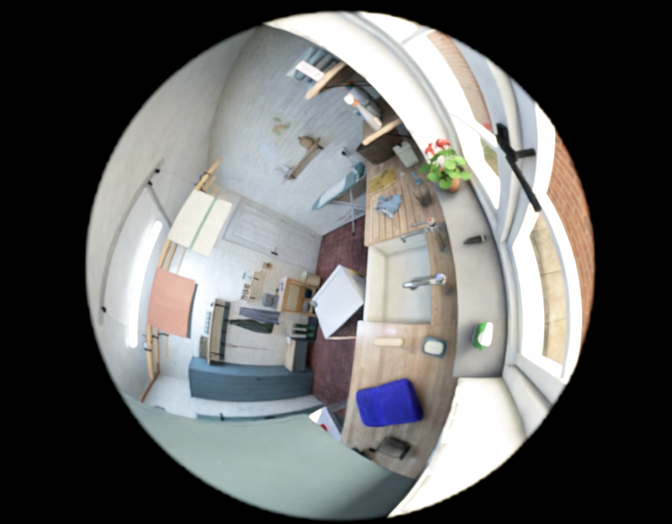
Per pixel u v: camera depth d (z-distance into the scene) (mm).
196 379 953
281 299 2225
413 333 624
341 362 1936
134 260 487
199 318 1510
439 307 574
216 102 543
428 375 484
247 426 145
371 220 1099
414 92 233
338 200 2329
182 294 543
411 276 977
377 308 1000
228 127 951
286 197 2335
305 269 3044
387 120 461
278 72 469
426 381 476
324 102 861
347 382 1720
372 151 1108
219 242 1923
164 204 808
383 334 743
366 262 2231
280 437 147
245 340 1962
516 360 146
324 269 3010
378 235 1001
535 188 69
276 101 796
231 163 1517
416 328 623
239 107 744
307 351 2597
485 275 333
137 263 545
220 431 95
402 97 269
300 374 2064
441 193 526
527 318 150
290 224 2950
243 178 1847
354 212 2582
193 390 846
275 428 171
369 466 90
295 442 143
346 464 98
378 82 231
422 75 143
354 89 415
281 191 2190
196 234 645
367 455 408
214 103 531
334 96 794
